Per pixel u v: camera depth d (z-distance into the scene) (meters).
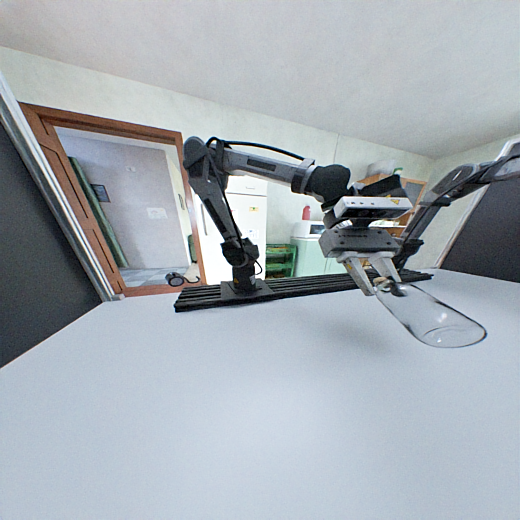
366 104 1.332
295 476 0.116
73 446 0.129
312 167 0.239
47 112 1.094
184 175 1.483
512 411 0.160
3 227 0.217
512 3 0.734
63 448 0.128
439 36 0.862
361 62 1.001
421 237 2.590
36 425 0.143
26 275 0.236
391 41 0.888
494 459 0.126
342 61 0.997
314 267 1.940
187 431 0.140
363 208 0.183
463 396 0.174
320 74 1.082
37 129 1.051
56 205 0.283
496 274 0.619
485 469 0.120
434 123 1.552
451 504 0.105
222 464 0.121
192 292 0.390
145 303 0.376
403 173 2.243
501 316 0.342
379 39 0.880
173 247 2.756
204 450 0.128
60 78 1.053
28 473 0.115
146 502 0.104
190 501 0.104
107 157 2.031
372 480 0.114
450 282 0.570
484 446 0.133
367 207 0.181
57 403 0.161
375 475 0.117
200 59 0.998
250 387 0.180
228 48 0.935
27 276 0.237
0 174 0.220
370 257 0.218
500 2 0.732
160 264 2.815
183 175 1.481
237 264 0.350
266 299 0.395
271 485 0.111
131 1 0.747
